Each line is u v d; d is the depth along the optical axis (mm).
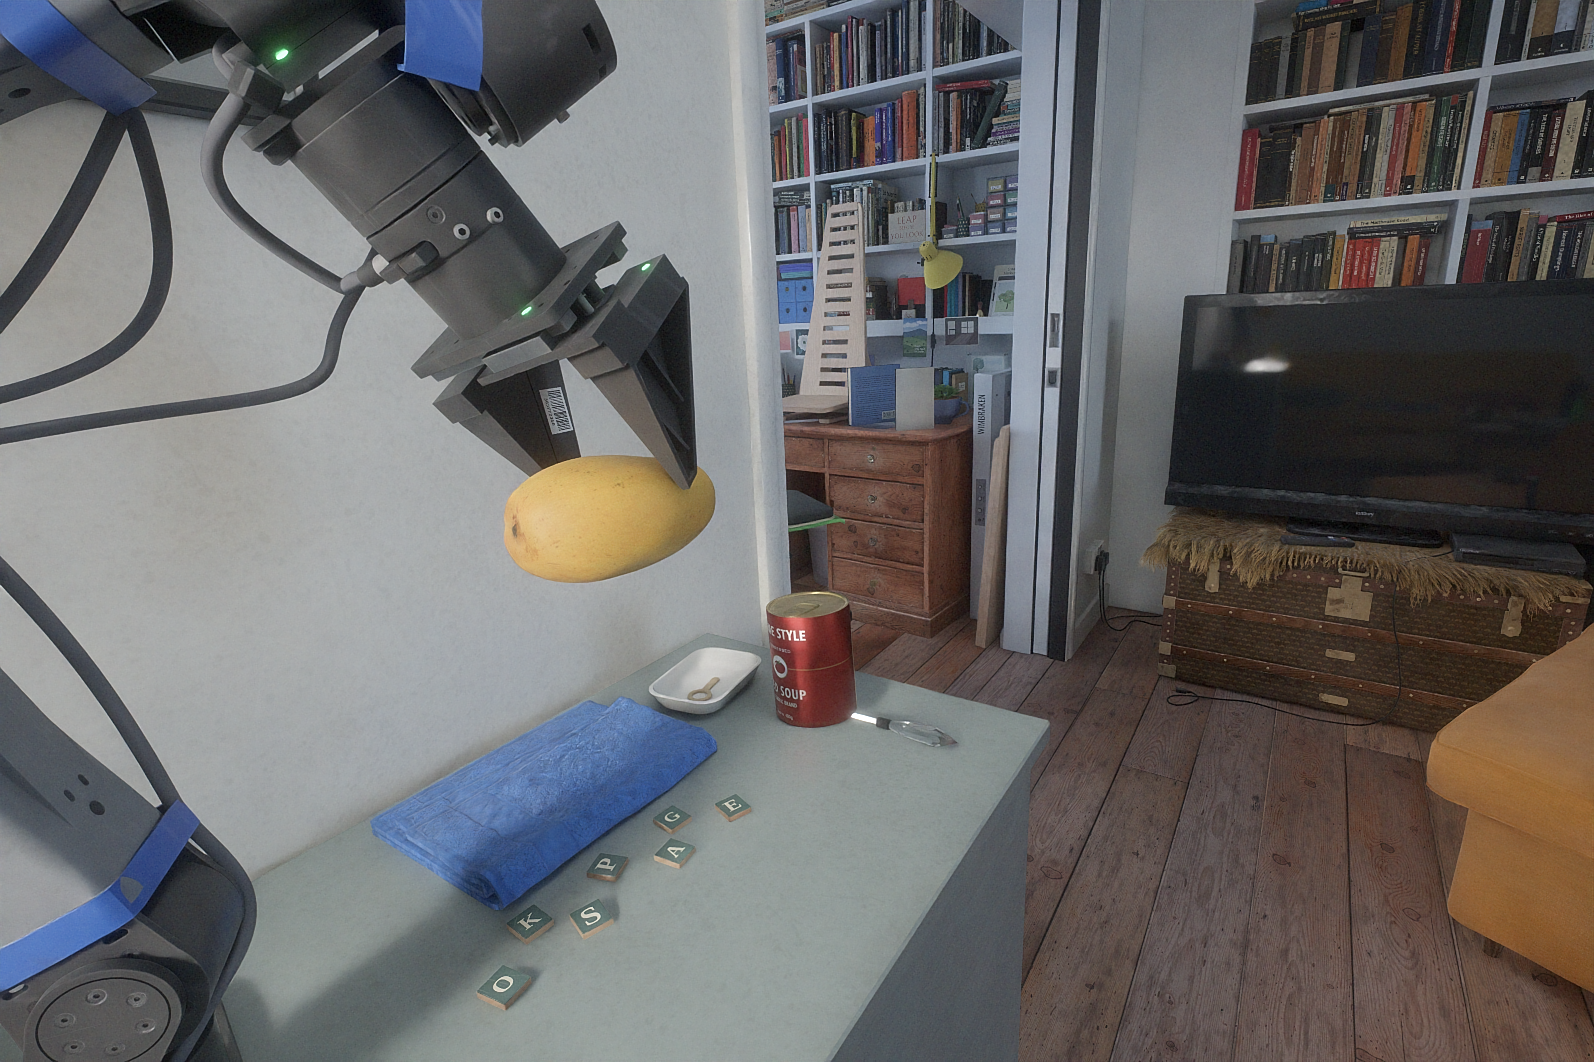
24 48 242
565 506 347
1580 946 1223
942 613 2859
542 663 760
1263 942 1430
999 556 2648
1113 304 2610
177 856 343
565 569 355
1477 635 1958
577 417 762
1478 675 1976
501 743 730
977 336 3082
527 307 323
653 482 366
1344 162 2330
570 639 786
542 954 476
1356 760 1973
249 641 542
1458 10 2115
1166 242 2633
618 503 353
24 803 292
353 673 606
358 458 590
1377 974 1353
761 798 620
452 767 689
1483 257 2205
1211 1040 1245
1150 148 2594
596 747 675
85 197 304
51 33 244
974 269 3248
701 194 873
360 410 588
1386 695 2094
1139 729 2157
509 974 456
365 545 602
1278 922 1474
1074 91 2171
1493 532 2042
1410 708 2077
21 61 249
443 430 646
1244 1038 1246
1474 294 2004
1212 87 2457
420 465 632
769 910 503
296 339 546
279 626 557
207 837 368
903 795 617
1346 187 2343
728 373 949
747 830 582
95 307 455
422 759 664
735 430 973
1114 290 2599
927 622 2794
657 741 680
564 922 500
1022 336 2404
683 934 486
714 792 631
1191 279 2617
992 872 659
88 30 250
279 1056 415
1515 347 1983
